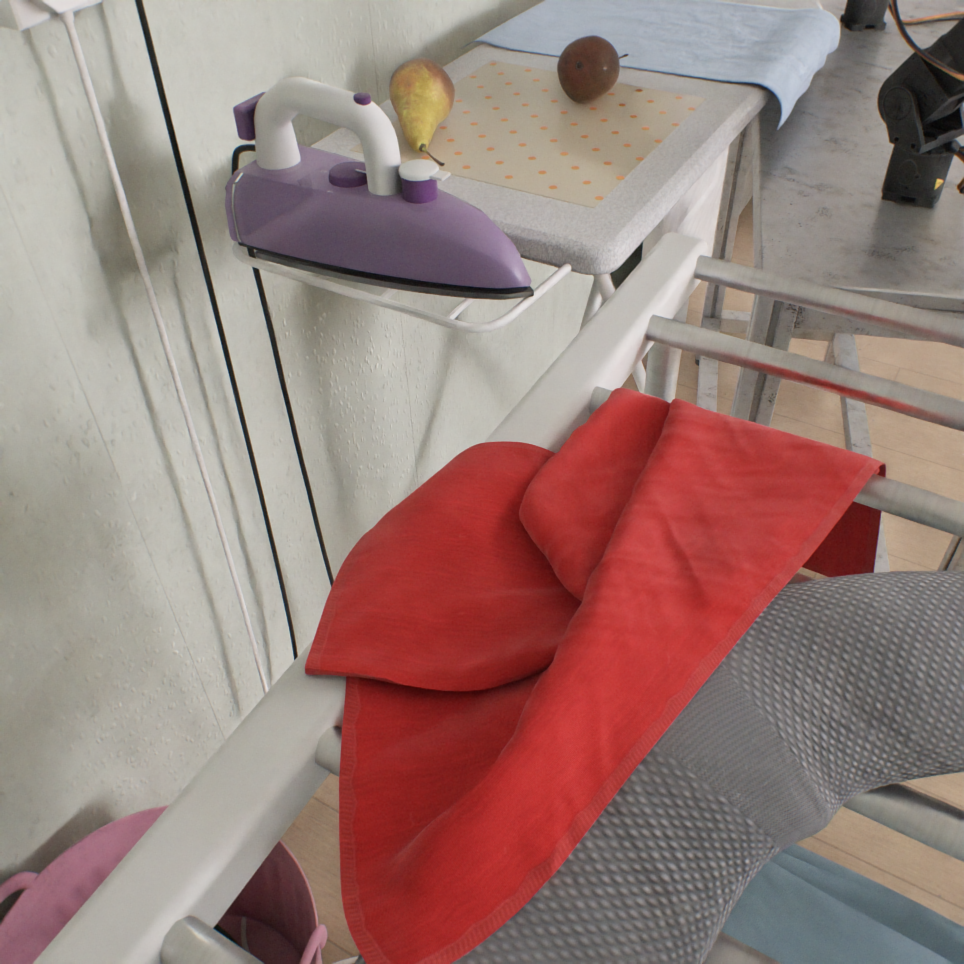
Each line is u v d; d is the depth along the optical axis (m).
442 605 0.357
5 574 0.901
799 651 0.329
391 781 0.306
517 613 0.354
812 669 0.322
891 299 0.874
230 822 0.295
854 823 1.322
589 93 1.001
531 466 0.412
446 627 0.351
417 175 0.738
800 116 1.176
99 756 1.115
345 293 0.789
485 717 0.322
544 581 0.376
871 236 0.945
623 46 1.167
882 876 1.266
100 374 0.923
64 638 0.999
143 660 1.129
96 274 0.879
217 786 0.304
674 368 0.609
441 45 1.255
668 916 0.263
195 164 0.942
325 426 1.313
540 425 0.437
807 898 0.686
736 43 1.167
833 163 1.073
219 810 0.298
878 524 0.443
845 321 0.901
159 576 1.104
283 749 0.313
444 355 1.563
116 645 1.077
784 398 2.039
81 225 0.846
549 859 0.274
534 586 0.372
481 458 0.414
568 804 0.282
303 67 1.033
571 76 0.991
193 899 0.280
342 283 1.235
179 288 0.979
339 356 1.286
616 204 0.854
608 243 0.802
